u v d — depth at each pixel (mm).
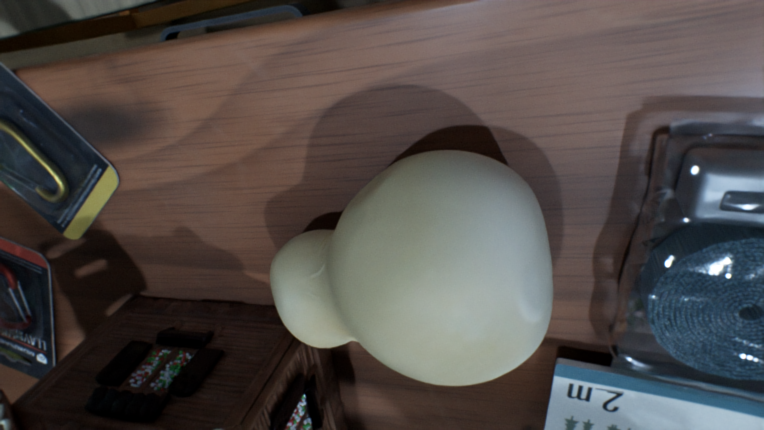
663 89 156
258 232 230
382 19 170
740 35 145
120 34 1141
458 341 127
